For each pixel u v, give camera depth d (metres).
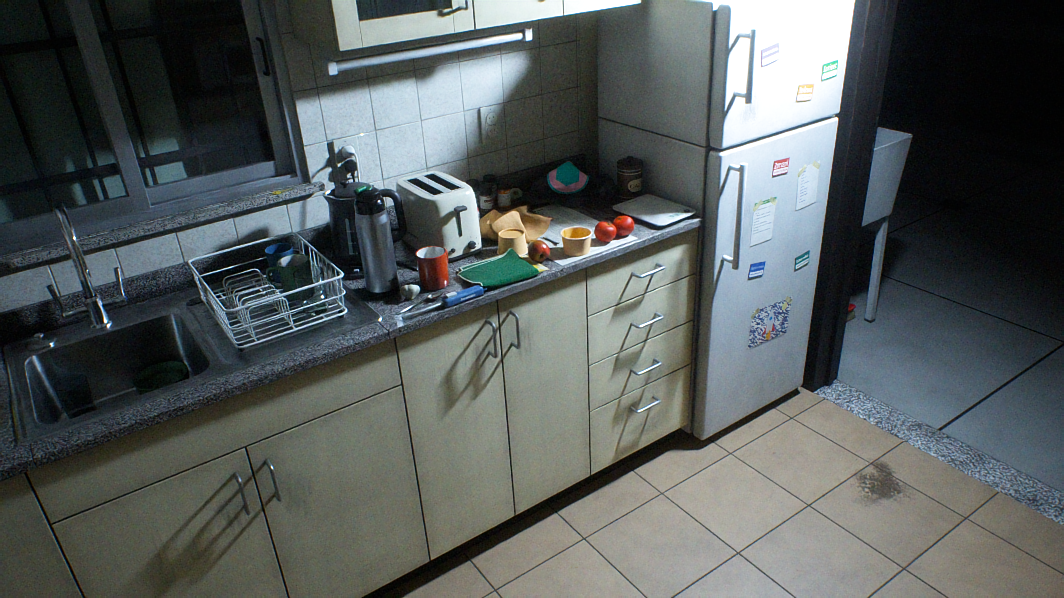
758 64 2.205
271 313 1.968
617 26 2.447
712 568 2.295
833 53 2.382
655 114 2.428
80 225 1.956
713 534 2.415
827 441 2.779
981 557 2.276
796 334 2.854
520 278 2.034
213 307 1.882
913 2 6.536
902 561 2.279
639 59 2.410
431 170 2.448
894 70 6.739
